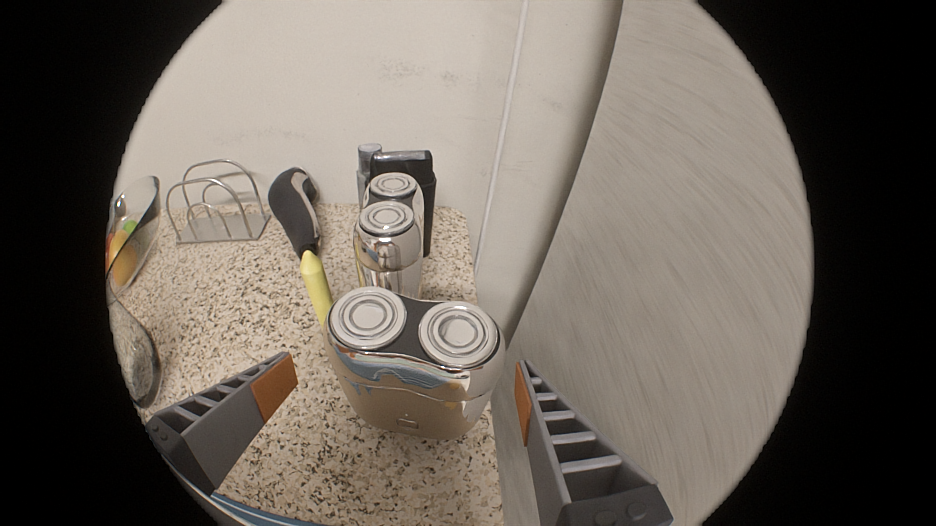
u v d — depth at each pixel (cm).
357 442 19.6
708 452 11.9
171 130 28.6
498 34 27.8
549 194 43.2
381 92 31.7
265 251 32.2
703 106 13.7
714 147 13.6
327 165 37.6
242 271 29.5
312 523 14.3
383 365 12.6
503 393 58.9
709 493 9.9
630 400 21.3
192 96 26.3
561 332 35.6
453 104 33.5
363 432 20.2
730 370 12.1
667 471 15.0
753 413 9.3
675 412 16.0
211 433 6.2
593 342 28.2
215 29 20.3
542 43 28.4
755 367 10.2
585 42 28.0
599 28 26.6
